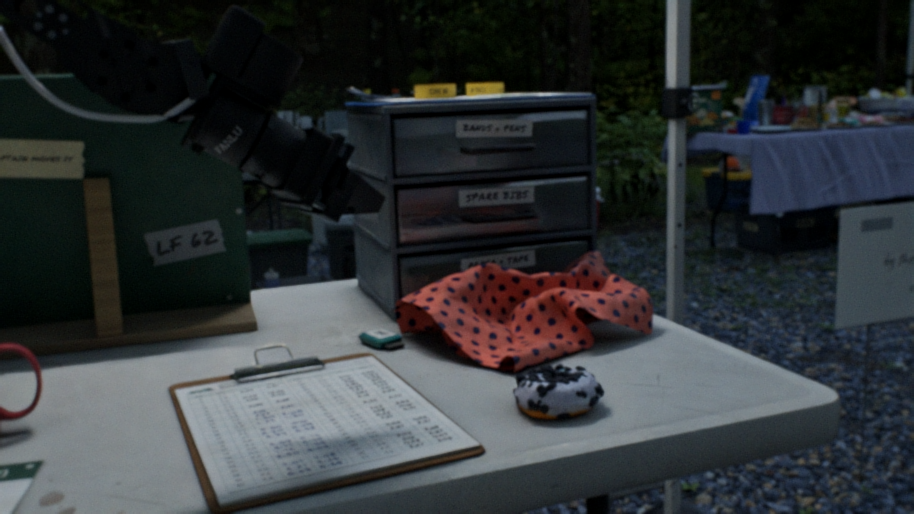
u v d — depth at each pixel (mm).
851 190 4800
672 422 767
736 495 2173
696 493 2190
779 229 4771
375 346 1012
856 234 2086
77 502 653
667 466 744
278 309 1220
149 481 684
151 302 1166
